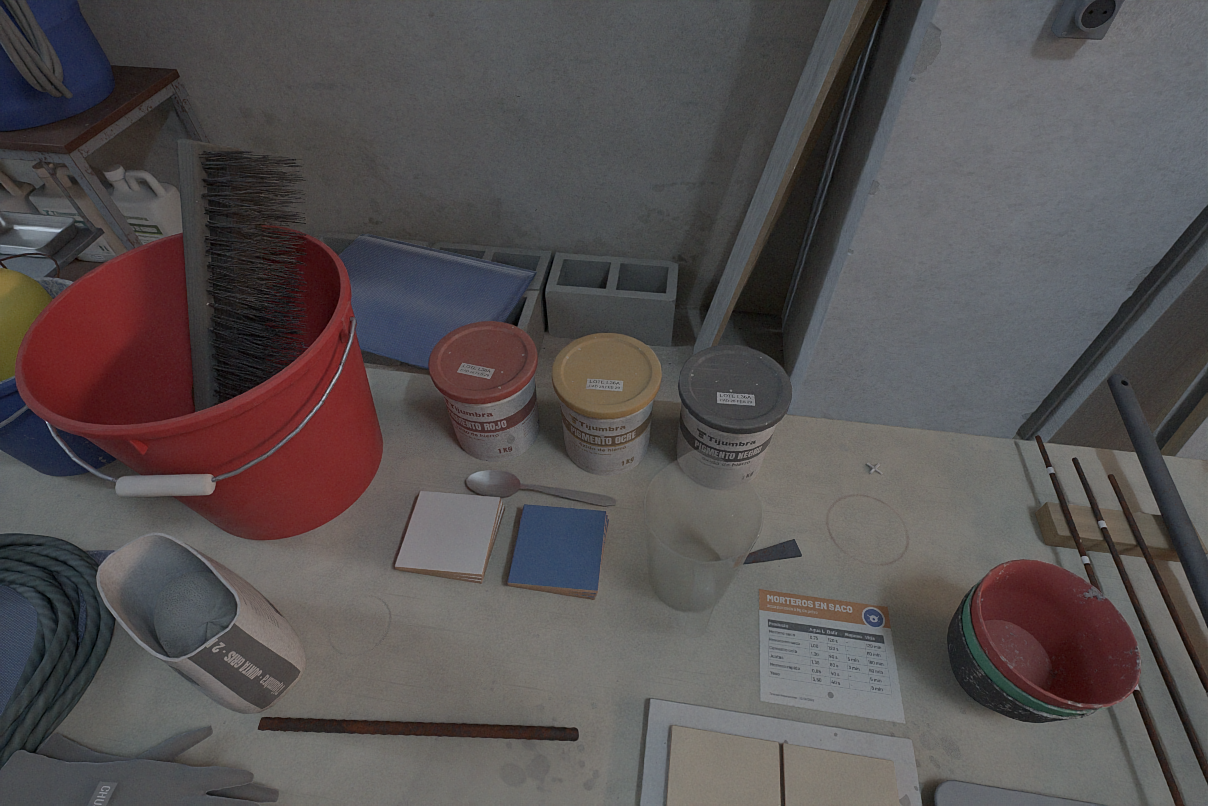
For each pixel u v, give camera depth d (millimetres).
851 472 791
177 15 1584
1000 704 555
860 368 1540
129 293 678
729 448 703
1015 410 1570
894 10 1158
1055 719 531
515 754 585
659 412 858
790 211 1744
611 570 706
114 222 1569
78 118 1495
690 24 1424
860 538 730
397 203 1923
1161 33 930
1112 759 580
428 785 569
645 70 1515
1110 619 553
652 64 1503
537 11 1452
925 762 579
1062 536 703
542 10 1448
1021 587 603
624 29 1453
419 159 1795
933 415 1628
